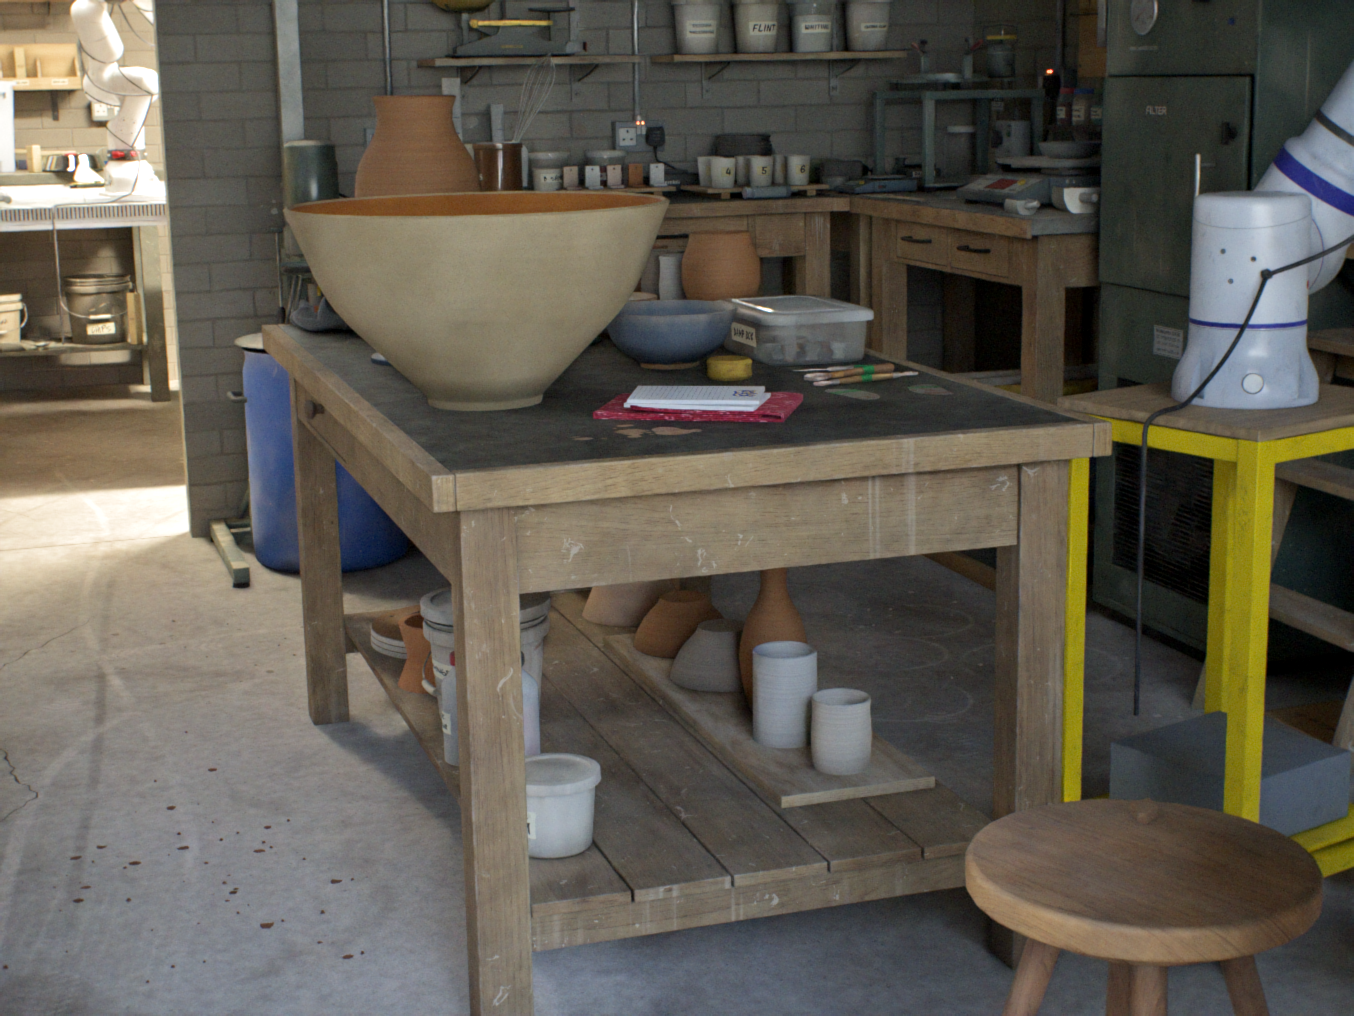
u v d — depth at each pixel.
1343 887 3.069
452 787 3.003
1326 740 3.726
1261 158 3.857
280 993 2.782
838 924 2.971
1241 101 3.852
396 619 3.786
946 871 2.753
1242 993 1.973
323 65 5.426
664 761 3.087
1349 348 3.676
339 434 3.322
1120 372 4.384
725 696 3.342
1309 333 3.829
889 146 5.978
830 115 5.901
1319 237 2.834
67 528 5.713
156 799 3.543
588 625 3.855
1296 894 1.879
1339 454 4.044
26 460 6.757
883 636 4.470
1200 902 1.865
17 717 4.017
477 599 2.456
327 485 3.844
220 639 4.549
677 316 3.107
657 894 2.614
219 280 5.450
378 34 5.455
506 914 2.549
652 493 2.458
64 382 8.371
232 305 5.474
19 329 8.016
